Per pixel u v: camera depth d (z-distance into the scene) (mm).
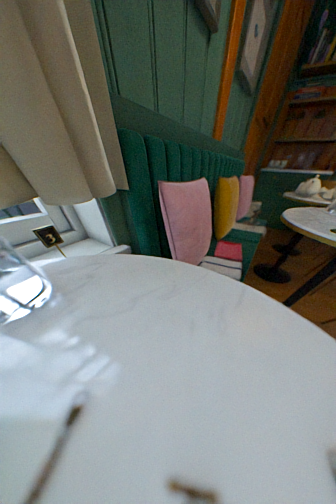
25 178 218
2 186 193
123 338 120
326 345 120
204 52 460
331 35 1332
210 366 105
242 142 1105
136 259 221
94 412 83
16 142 165
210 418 83
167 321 134
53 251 456
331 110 1673
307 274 1376
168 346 116
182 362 106
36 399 87
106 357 107
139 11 283
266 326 133
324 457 71
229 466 69
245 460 70
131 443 74
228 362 107
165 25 334
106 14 249
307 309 1071
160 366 104
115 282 176
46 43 151
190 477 66
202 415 83
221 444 75
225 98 642
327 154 1902
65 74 172
